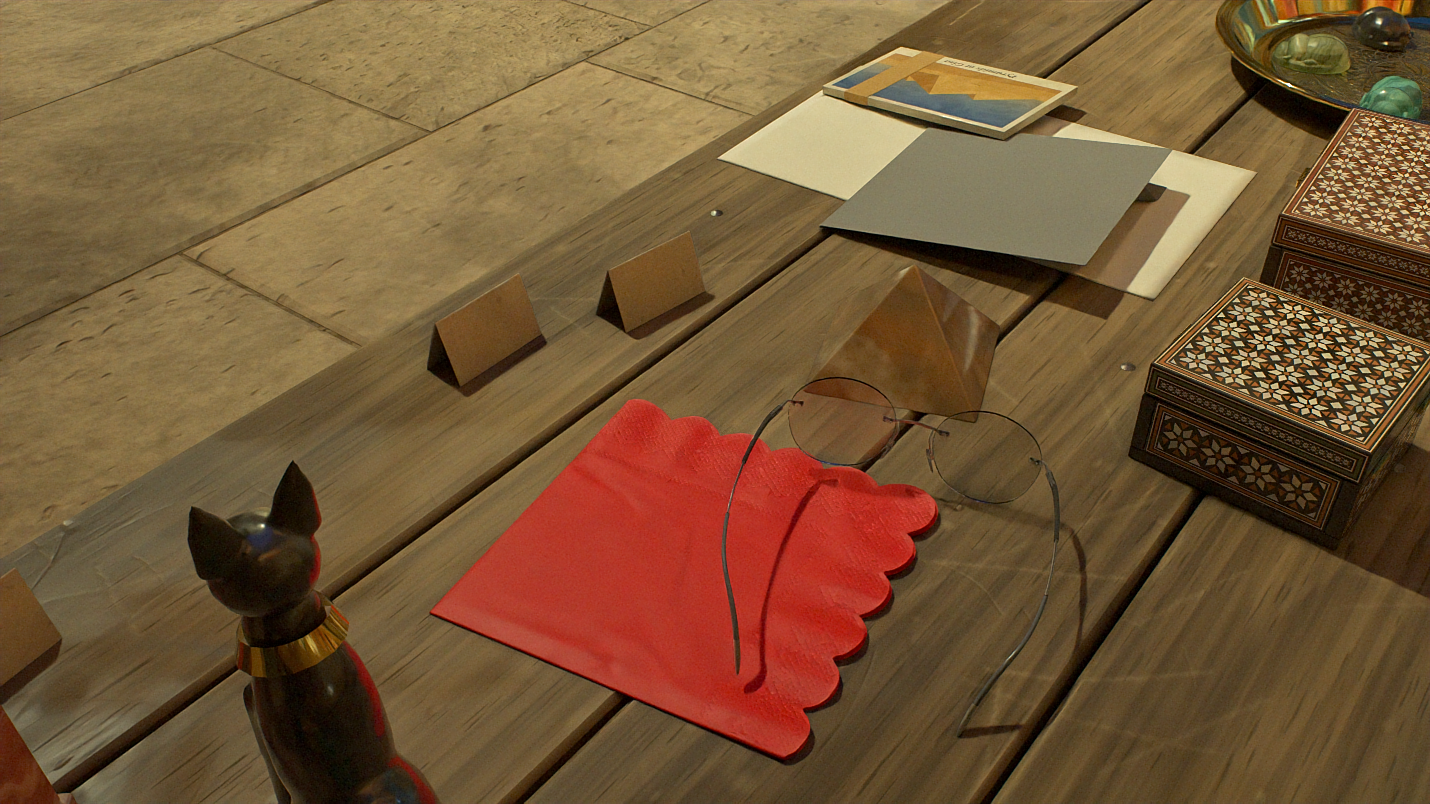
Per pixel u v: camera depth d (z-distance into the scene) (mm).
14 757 435
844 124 916
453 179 1381
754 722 498
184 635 537
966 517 595
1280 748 493
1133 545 581
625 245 785
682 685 513
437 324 659
